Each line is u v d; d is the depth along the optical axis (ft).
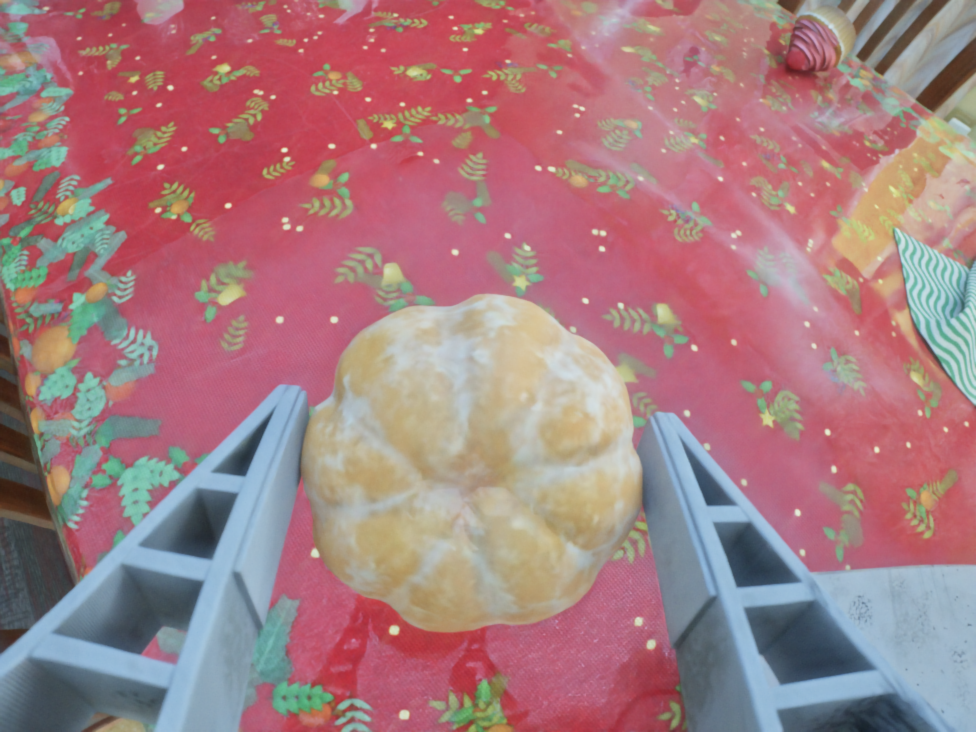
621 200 1.034
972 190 1.412
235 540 0.223
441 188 0.982
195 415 0.717
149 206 0.885
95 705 0.190
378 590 0.288
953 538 0.773
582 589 0.291
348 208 0.931
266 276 0.842
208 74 1.099
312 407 0.748
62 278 0.788
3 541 1.897
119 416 0.696
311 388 0.762
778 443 0.820
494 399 0.270
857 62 1.735
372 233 0.910
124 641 0.209
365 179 0.971
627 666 0.633
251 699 0.554
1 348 0.911
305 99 1.072
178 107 1.030
